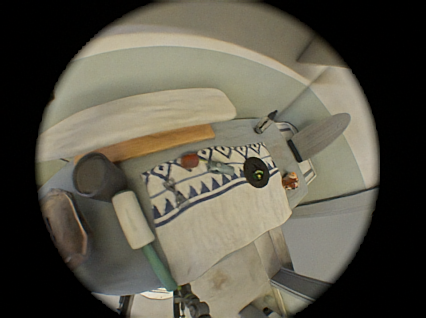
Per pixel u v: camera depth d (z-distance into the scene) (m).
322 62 0.184
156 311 0.594
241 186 0.314
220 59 0.217
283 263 1.007
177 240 0.223
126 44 0.119
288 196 0.352
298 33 0.157
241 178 0.323
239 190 0.308
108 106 0.175
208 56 0.203
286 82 0.347
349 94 0.250
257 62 0.245
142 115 0.189
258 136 0.411
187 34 0.144
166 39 0.141
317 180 0.489
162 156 0.284
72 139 0.133
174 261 0.203
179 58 0.187
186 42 0.159
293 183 0.336
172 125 0.206
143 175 0.252
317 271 0.610
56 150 0.116
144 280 0.168
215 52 0.197
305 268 0.734
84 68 0.111
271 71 0.285
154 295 0.523
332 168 0.404
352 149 0.302
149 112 0.195
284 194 0.349
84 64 0.106
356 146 0.283
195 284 0.808
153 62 0.174
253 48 0.202
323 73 0.309
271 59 0.240
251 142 0.388
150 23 0.104
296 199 0.359
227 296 0.810
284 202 0.337
